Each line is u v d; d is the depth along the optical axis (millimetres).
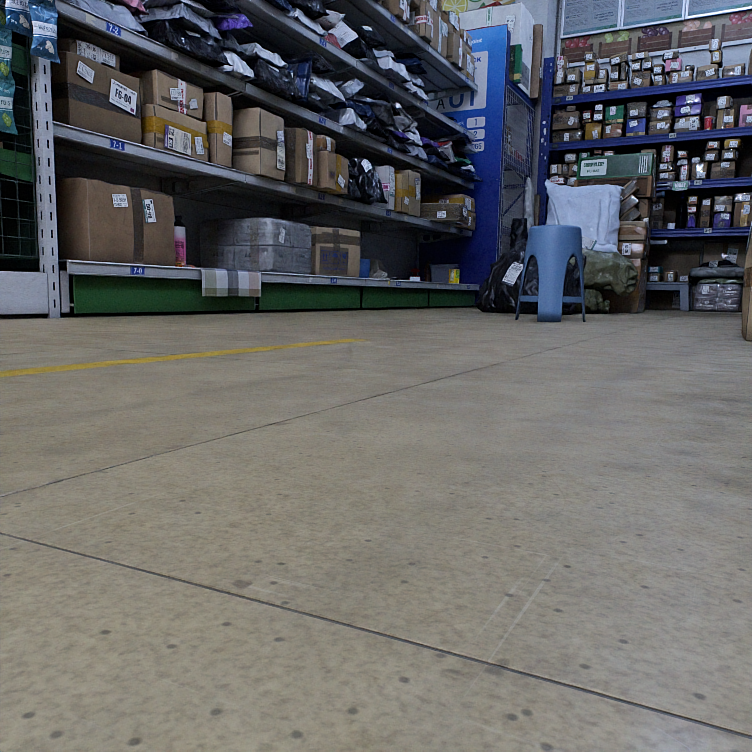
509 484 359
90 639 194
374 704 166
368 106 3775
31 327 1582
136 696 167
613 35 5853
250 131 2886
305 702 166
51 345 1124
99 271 2149
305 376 793
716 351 1309
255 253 3014
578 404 631
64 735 153
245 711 162
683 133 5280
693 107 5253
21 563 246
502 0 6238
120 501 317
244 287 2761
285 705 165
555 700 169
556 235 2598
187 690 170
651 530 294
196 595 222
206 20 2587
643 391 729
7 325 1634
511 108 6000
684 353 1246
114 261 2274
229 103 2718
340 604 218
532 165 5924
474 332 1789
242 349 1117
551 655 190
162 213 2441
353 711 163
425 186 5398
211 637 196
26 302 1977
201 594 223
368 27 3734
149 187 2982
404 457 413
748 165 5510
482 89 5200
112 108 2261
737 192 5468
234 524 289
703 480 377
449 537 279
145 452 412
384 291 3932
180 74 2689
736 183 5156
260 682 174
